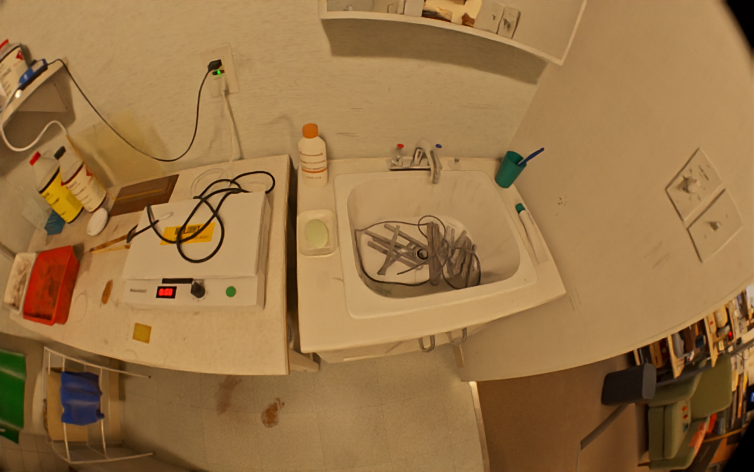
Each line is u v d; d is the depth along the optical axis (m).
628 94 0.235
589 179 0.394
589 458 0.658
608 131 0.314
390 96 0.512
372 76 0.466
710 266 0.104
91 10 0.140
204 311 0.363
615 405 0.777
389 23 0.366
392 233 0.685
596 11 0.212
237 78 0.413
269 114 0.505
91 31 0.178
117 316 0.335
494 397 0.996
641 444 0.536
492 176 0.659
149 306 0.335
